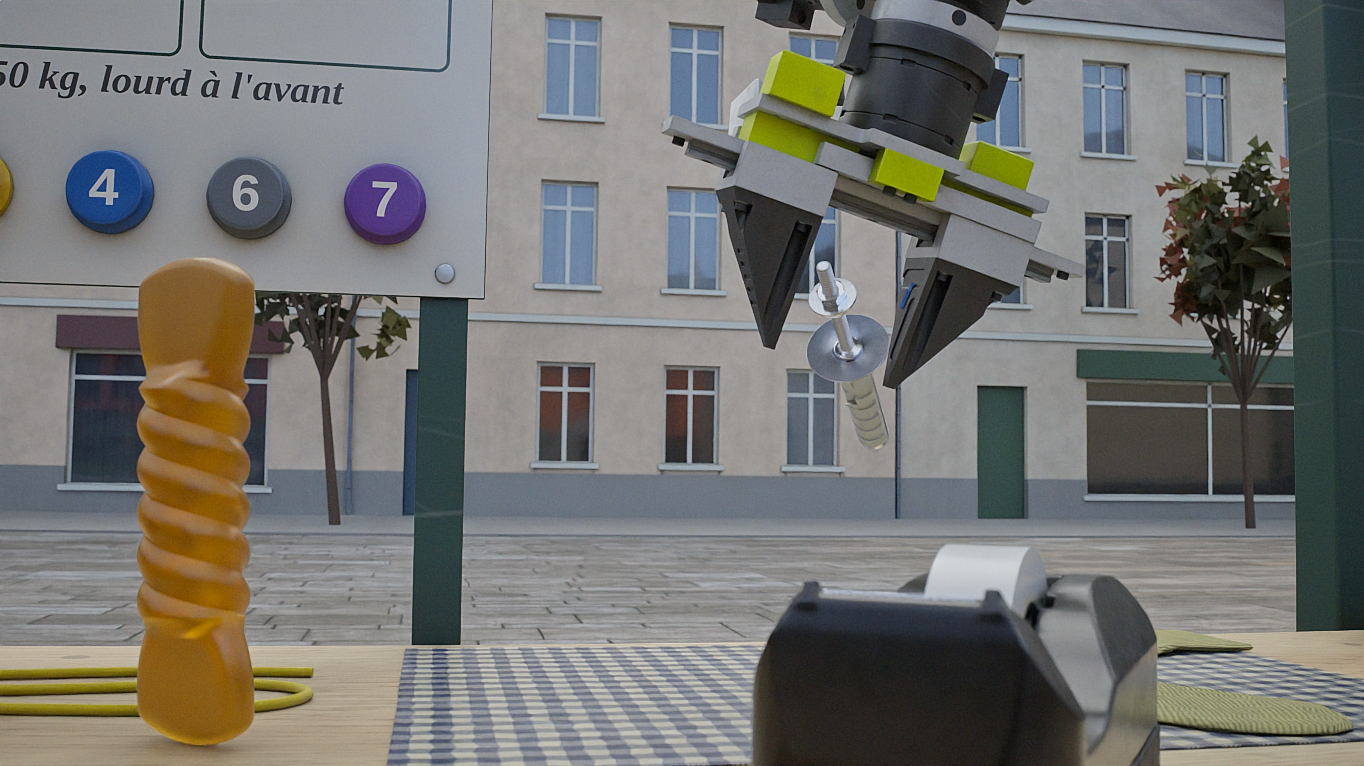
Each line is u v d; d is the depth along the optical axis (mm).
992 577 277
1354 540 733
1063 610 282
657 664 565
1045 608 284
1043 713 215
